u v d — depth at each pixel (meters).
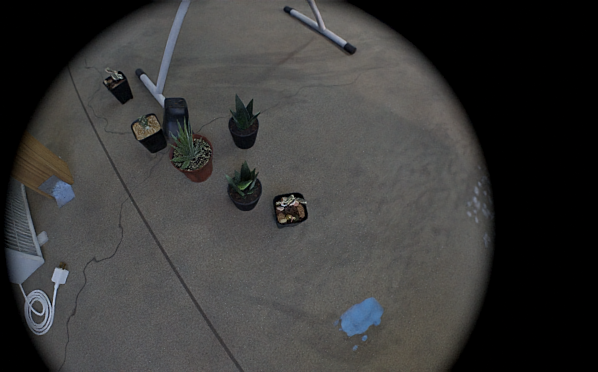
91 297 0.487
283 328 0.465
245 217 0.536
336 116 0.618
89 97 0.669
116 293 0.490
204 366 0.445
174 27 0.489
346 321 0.465
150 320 0.473
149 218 0.540
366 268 0.496
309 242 0.516
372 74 0.672
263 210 0.540
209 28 0.755
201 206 0.546
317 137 0.598
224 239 0.522
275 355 0.450
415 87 0.660
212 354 0.452
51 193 0.540
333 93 0.645
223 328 0.467
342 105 0.630
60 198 0.559
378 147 0.587
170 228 0.532
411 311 0.466
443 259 0.497
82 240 0.527
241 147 0.578
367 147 0.587
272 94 0.645
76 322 0.471
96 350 0.453
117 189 0.565
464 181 0.557
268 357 0.449
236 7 0.803
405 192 0.548
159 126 0.533
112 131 0.621
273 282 0.492
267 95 0.644
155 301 0.484
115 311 0.478
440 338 0.444
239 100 0.477
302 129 0.606
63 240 0.528
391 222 0.526
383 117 0.618
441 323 0.454
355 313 0.469
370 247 0.510
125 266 0.507
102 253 0.517
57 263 0.511
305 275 0.495
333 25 0.759
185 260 0.509
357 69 0.678
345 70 0.676
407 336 0.451
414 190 0.549
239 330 0.465
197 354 0.452
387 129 0.605
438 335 0.447
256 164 0.576
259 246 0.515
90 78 0.700
